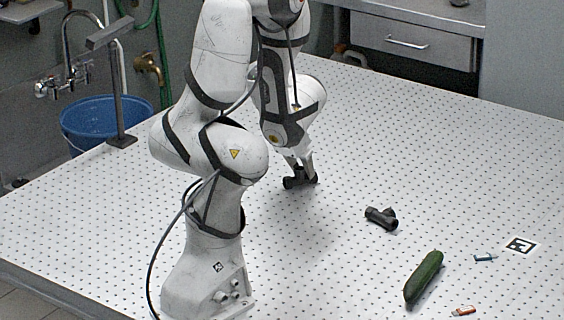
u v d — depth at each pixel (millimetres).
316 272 2440
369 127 3040
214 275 2275
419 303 2332
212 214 2229
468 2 3564
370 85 3275
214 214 2229
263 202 2706
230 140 2150
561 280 2392
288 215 2651
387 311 2311
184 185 2787
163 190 2768
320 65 3410
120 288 2405
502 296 2347
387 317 2294
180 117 2183
